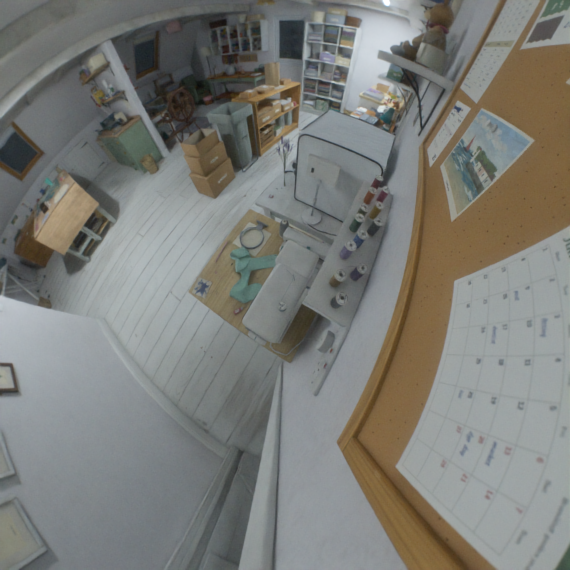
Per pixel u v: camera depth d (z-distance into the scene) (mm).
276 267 523
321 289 328
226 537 348
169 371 1311
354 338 256
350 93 2275
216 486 653
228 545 310
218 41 1780
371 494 52
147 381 1228
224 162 1735
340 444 109
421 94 469
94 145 1998
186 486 584
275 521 103
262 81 2712
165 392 1245
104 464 367
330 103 2584
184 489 557
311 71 2014
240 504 584
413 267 151
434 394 66
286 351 717
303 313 771
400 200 335
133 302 1511
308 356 533
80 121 1362
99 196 2162
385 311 200
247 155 1977
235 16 1315
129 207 1977
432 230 144
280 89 1632
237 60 2318
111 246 1754
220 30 1572
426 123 293
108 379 882
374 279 300
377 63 1533
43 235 878
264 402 1262
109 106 1417
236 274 828
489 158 68
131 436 648
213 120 1432
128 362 1234
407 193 300
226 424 1188
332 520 64
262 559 53
